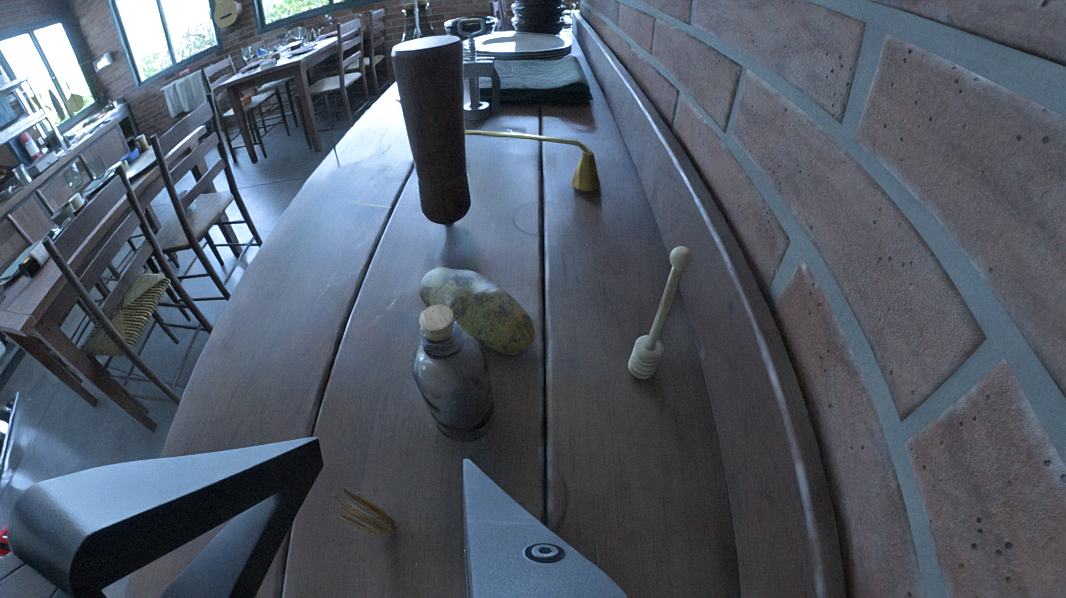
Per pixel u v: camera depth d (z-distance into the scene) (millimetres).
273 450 75
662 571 180
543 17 916
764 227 229
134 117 2881
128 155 1131
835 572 104
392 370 274
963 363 75
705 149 313
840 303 155
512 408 256
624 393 263
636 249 363
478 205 409
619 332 298
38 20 1259
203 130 1243
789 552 131
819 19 130
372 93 3297
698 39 293
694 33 300
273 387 258
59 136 1259
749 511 178
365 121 594
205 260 1182
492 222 389
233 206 2095
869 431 122
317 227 391
